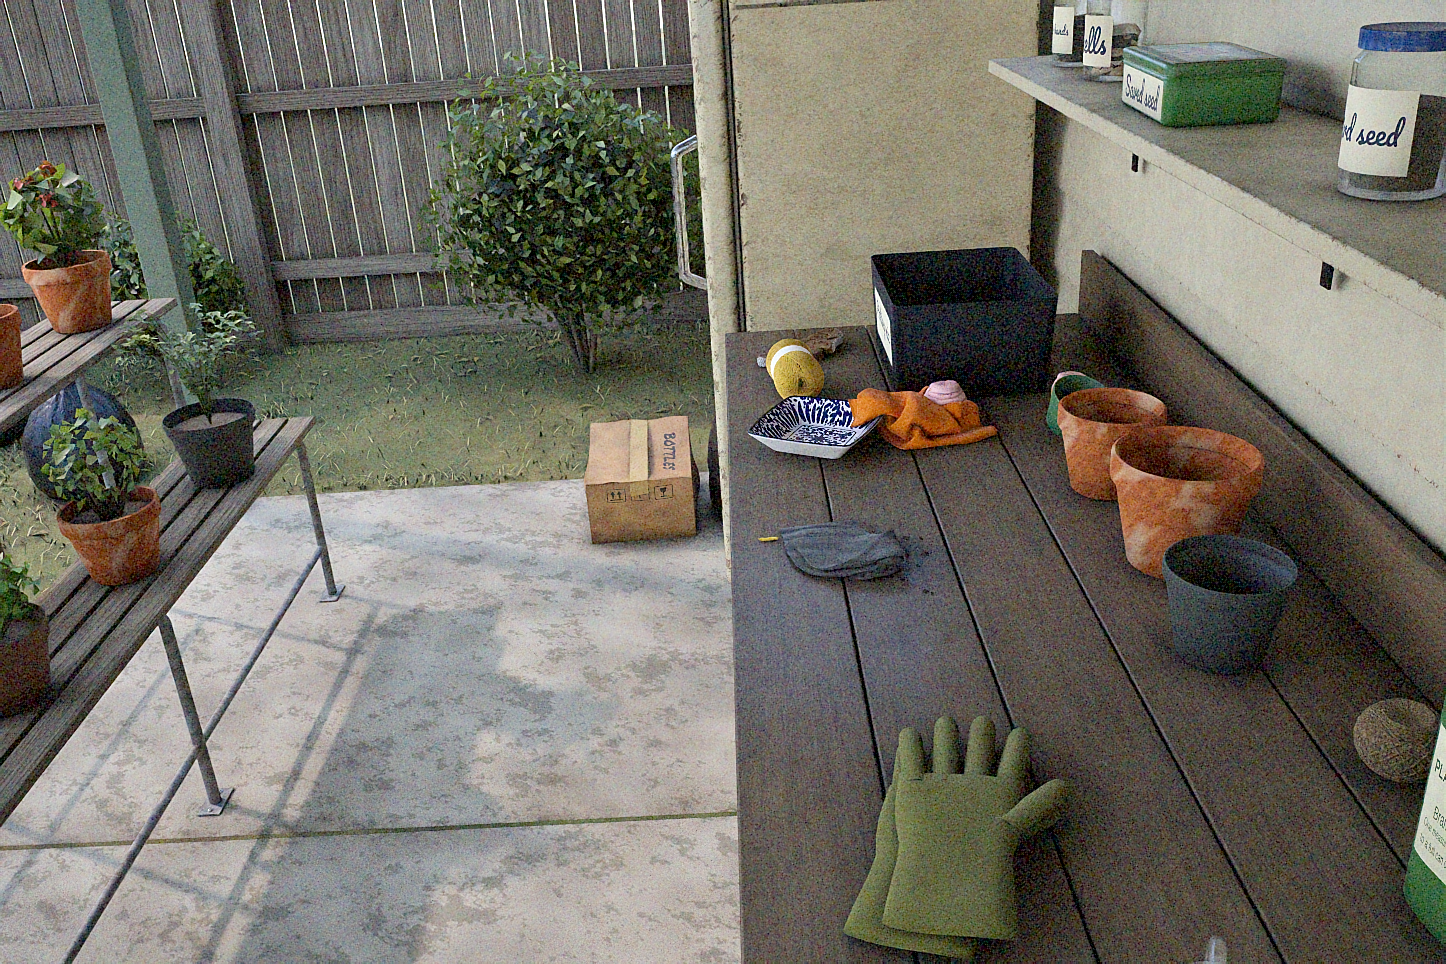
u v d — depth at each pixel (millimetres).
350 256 5017
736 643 1232
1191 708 1089
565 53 4697
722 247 2331
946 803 952
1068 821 966
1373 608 1170
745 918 894
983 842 913
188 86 4739
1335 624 1197
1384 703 996
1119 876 908
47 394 2352
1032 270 1877
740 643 1232
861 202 2297
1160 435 1342
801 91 2215
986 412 1751
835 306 2380
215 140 4705
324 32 4661
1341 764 1007
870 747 1067
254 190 4845
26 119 4741
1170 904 880
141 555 2283
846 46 2183
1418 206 892
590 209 4192
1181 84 1221
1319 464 1271
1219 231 1580
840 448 1587
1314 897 877
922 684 1148
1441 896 821
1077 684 1133
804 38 2178
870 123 2238
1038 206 2500
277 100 4718
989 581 1314
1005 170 2274
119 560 2258
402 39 4673
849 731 1090
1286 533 1352
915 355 1766
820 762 1052
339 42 4676
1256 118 1231
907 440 1655
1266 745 1036
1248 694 1102
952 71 2201
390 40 4674
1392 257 777
